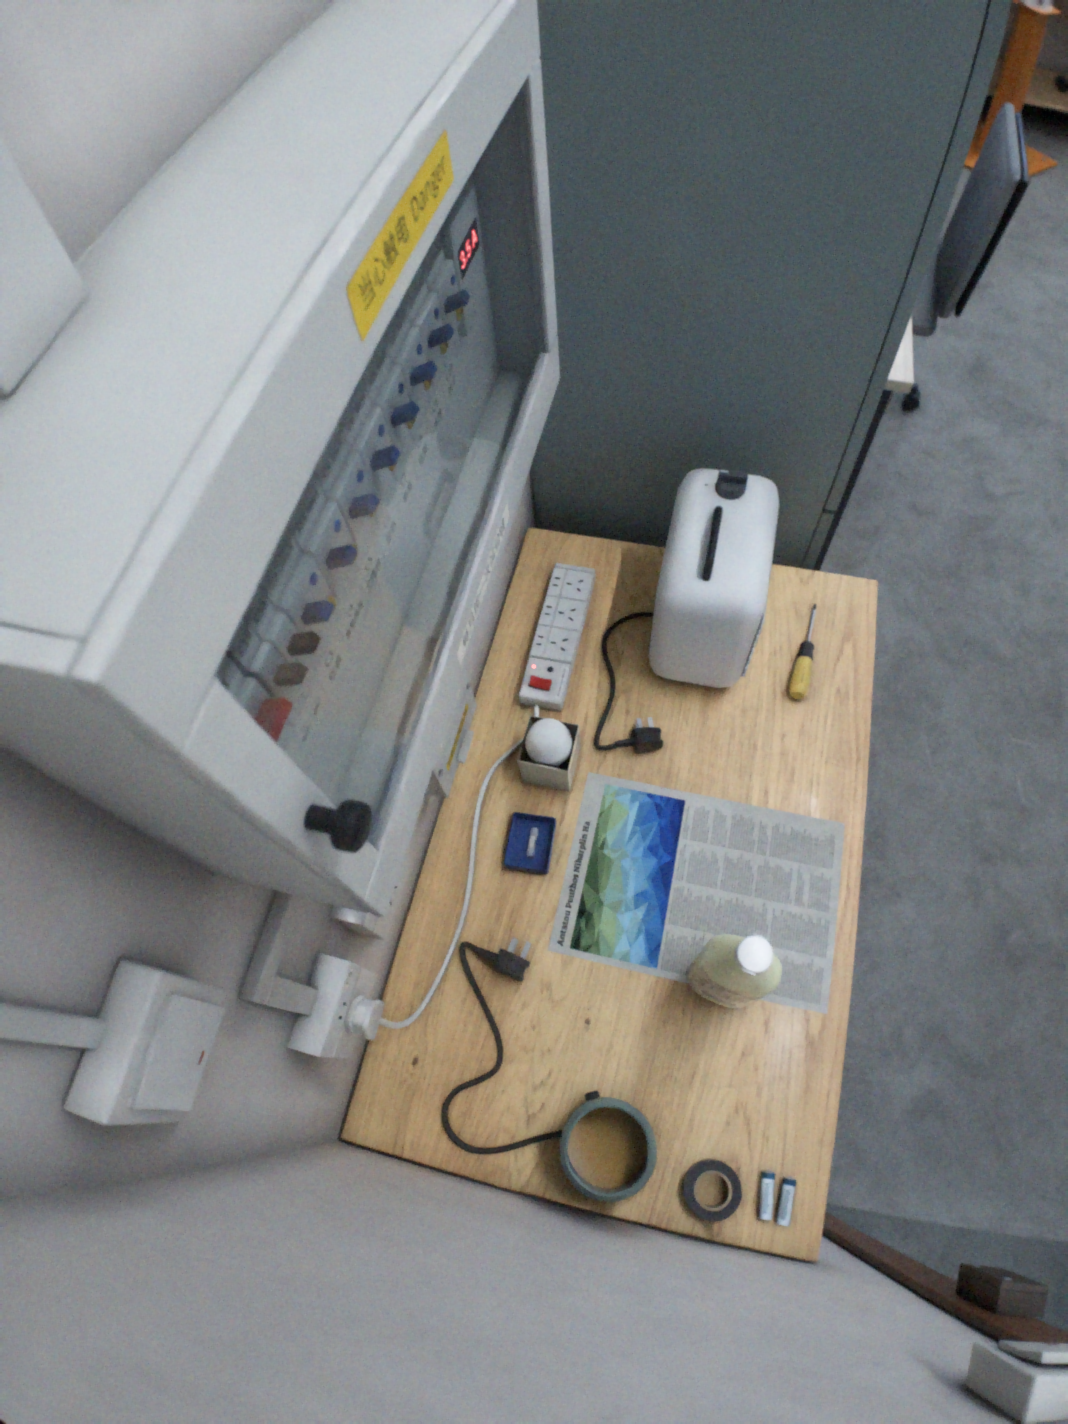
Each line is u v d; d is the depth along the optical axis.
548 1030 0.882
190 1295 0.307
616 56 0.633
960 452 2.324
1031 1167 1.461
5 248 0.238
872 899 1.742
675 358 0.922
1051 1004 1.604
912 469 2.303
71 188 0.282
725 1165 0.789
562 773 0.956
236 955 0.551
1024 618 2.044
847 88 0.609
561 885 0.957
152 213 0.307
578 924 0.934
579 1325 0.412
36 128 0.256
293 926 0.639
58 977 0.368
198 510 0.230
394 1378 0.284
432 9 0.391
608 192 0.755
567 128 0.704
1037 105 3.073
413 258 0.341
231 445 0.239
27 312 0.255
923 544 2.175
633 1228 0.765
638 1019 0.881
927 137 0.626
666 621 0.924
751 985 0.726
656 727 1.011
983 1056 1.571
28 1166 0.357
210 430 0.239
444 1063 0.873
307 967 0.683
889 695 1.969
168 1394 0.217
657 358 0.928
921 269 0.743
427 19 0.383
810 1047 0.853
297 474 0.283
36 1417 0.167
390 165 0.307
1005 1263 1.384
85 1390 0.198
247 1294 0.330
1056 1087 1.526
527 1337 0.373
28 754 0.310
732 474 0.914
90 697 0.214
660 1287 0.541
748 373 0.915
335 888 0.425
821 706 1.043
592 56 0.638
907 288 0.766
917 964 1.670
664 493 1.137
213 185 0.313
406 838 0.497
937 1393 0.378
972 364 2.500
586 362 0.960
